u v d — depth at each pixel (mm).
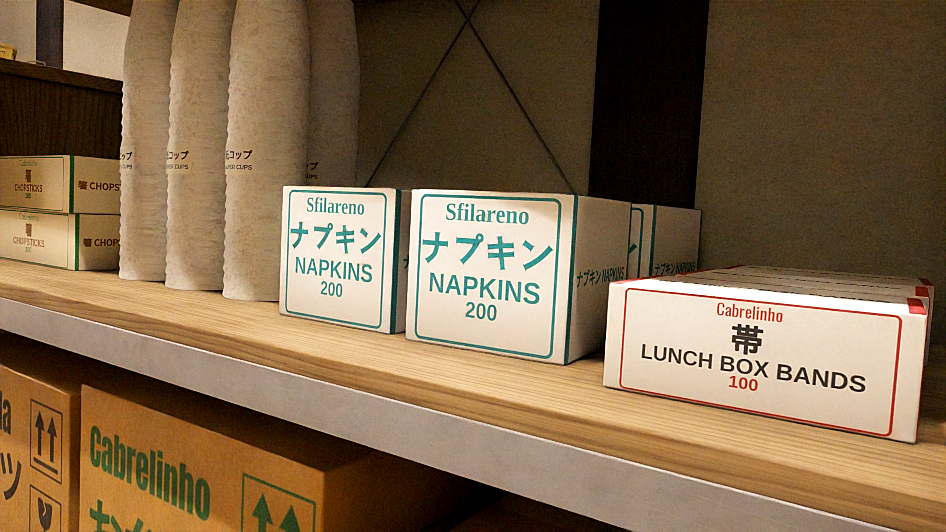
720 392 352
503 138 880
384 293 514
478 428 361
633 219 576
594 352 487
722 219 726
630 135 777
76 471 701
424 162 955
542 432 342
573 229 430
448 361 432
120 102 1171
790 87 686
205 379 498
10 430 779
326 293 548
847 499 265
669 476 303
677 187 747
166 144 768
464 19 910
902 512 255
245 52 645
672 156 750
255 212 652
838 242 664
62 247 841
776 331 337
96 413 648
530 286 445
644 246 571
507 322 454
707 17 729
